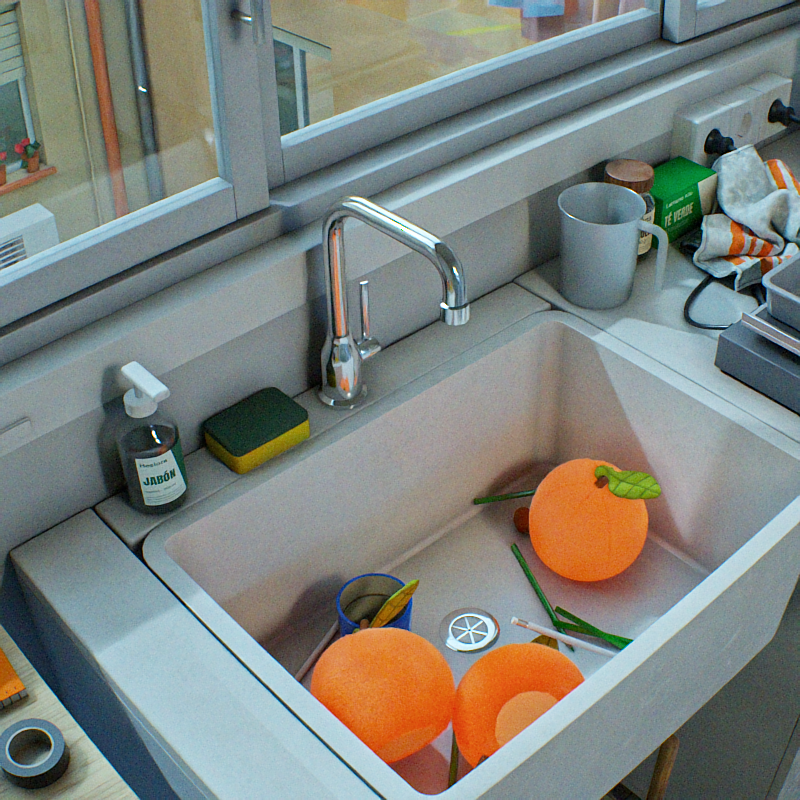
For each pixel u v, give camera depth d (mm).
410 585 1144
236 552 1180
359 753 905
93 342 1071
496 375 1353
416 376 1296
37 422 1053
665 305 1396
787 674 1349
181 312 1114
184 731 924
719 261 1457
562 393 1423
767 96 1605
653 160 1551
